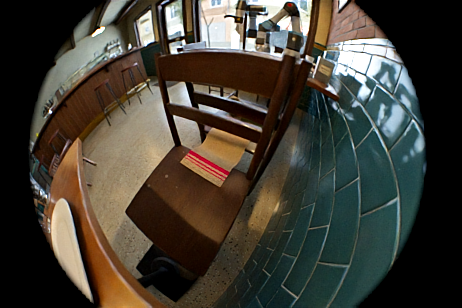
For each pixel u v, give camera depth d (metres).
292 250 0.278
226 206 0.384
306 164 0.596
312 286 0.099
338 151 0.303
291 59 0.141
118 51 1.772
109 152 1.073
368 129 0.157
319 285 0.086
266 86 0.204
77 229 0.058
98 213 0.633
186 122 1.335
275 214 0.694
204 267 0.261
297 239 0.297
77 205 0.082
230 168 0.465
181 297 0.379
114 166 0.961
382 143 0.100
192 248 0.297
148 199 0.381
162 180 0.431
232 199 0.399
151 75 2.840
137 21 1.230
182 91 1.865
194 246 0.302
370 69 0.105
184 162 0.478
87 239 0.059
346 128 0.279
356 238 0.092
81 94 0.829
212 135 0.576
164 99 0.351
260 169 0.565
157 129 1.276
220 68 0.213
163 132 1.243
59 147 0.623
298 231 0.324
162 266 0.497
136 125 1.347
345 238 0.120
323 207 0.266
